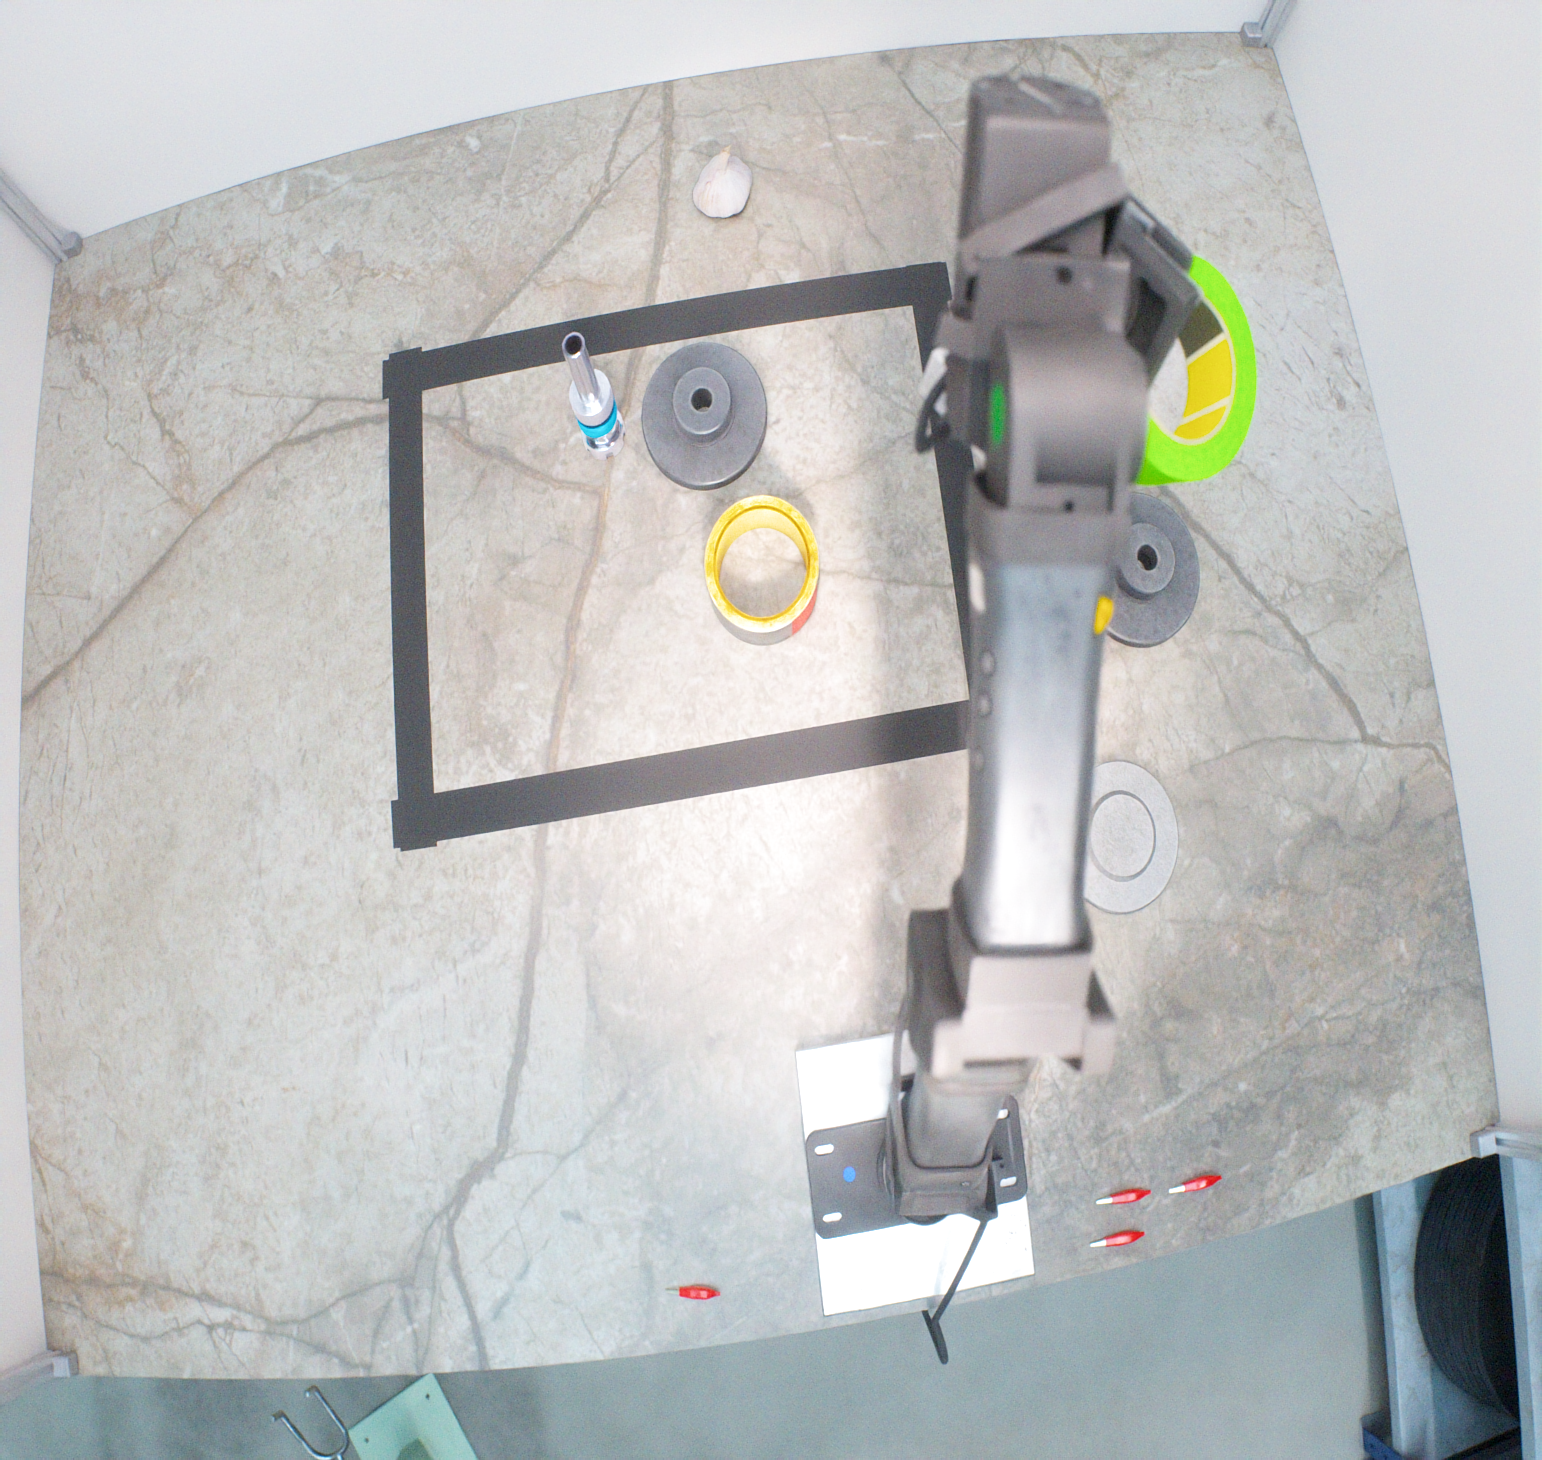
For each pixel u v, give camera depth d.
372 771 0.943
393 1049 0.901
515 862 0.929
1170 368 1.004
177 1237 0.871
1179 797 0.934
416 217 1.040
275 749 0.947
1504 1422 1.477
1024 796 0.438
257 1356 0.853
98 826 0.936
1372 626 0.959
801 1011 0.906
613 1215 0.878
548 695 0.954
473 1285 0.867
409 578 0.973
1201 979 0.906
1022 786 0.437
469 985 0.911
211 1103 0.892
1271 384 1.002
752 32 1.020
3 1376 0.763
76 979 0.910
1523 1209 1.185
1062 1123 0.887
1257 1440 1.615
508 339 1.014
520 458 0.992
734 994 0.909
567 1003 0.908
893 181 1.040
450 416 1.001
